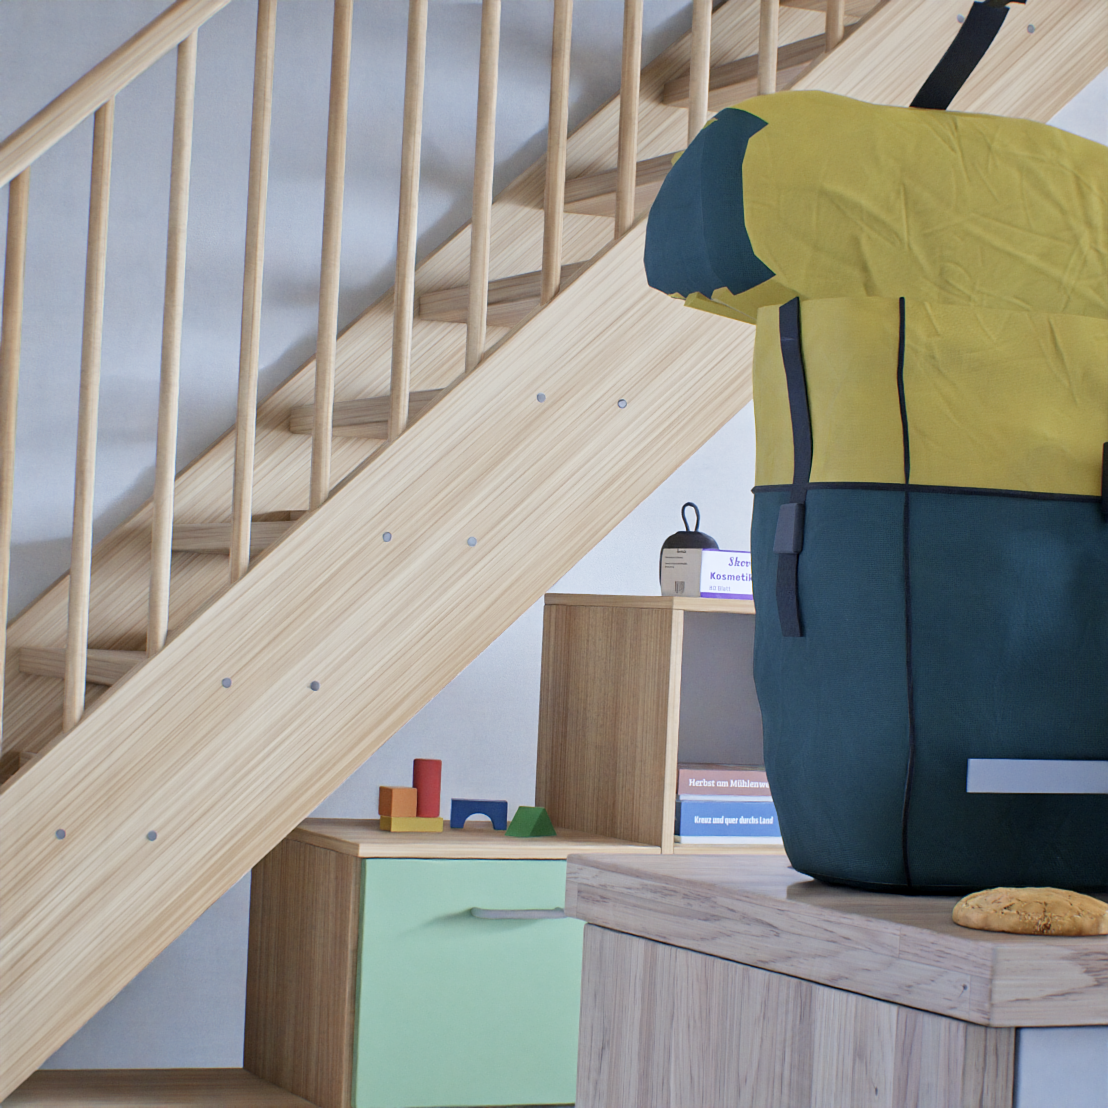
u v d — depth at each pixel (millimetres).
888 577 1663
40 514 4716
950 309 1702
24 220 3803
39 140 3797
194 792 3882
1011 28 4392
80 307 4744
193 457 4819
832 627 1690
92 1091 4079
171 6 3877
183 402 4812
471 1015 4040
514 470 4067
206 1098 4073
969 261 1887
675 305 4166
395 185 4961
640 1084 1790
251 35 4860
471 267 4061
